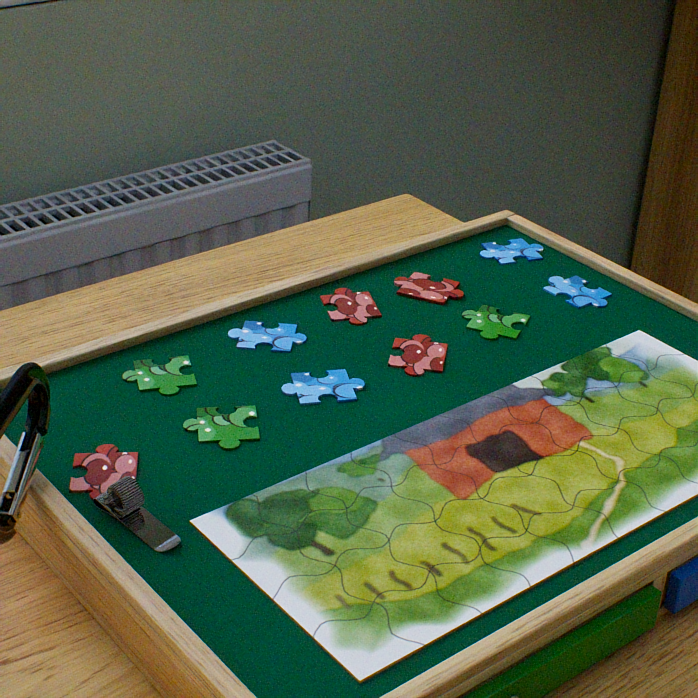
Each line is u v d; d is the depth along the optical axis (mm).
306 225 1157
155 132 1299
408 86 1495
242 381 845
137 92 1266
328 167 1470
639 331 923
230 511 722
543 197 1743
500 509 735
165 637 631
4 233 1154
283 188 1306
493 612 662
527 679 642
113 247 1204
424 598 666
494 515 730
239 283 1055
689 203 1796
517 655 641
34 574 735
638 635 701
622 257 1925
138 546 695
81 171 1264
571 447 792
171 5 1248
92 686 663
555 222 1784
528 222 1065
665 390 855
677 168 1794
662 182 1823
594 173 1792
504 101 1610
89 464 755
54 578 733
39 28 1171
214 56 1305
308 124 1423
